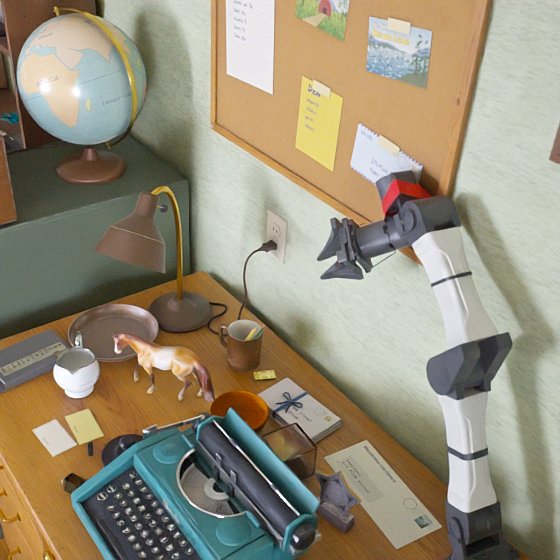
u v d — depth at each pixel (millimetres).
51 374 1640
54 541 1295
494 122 1117
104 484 1333
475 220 1209
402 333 1452
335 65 1347
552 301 1136
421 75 1188
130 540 1233
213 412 1519
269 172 1649
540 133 1059
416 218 1160
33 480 1400
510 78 1070
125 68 1702
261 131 1604
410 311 1411
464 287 1133
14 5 1906
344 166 1416
